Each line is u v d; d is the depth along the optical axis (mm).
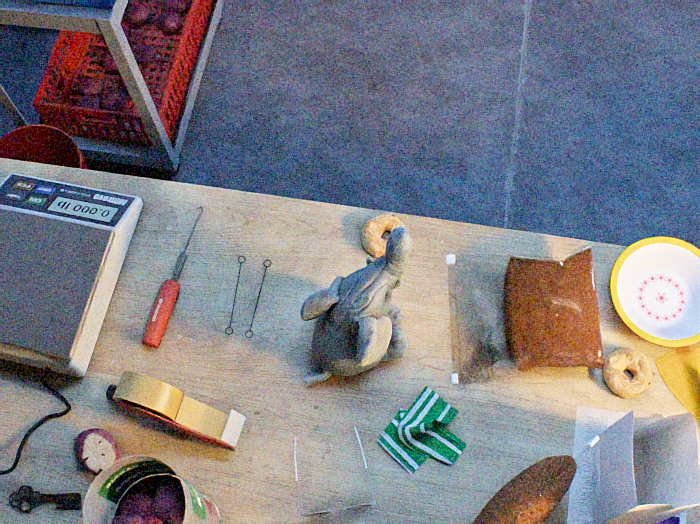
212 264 1655
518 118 2784
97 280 1519
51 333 1479
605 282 1623
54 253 1537
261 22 2954
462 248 1657
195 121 2806
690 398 1532
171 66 2742
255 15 2967
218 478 1499
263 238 1674
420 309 1611
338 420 1534
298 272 1645
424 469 1497
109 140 2642
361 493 1484
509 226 2639
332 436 1523
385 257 1412
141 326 1610
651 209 2648
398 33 2923
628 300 1592
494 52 2885
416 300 1618
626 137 2749
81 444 1478
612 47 2885
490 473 1492
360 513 1471
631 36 2902
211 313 1617
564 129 2766
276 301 1624
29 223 1562
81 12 2006
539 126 2774
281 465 1506
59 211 1611
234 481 1496
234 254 1662
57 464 1513
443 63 2872
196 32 2683
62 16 1939
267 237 1675
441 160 2730
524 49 2889
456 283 1629
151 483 1314
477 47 2894
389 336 1476
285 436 1525
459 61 2874
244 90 2848
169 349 1592
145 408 1434
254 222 1688
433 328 1596
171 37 2770
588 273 1534
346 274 1641
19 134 2403
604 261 1640
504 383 1553
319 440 1521
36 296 1506
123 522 1217
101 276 1552
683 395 1534
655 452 1424
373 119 2793
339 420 1534
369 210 1692
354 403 1546
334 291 1415
